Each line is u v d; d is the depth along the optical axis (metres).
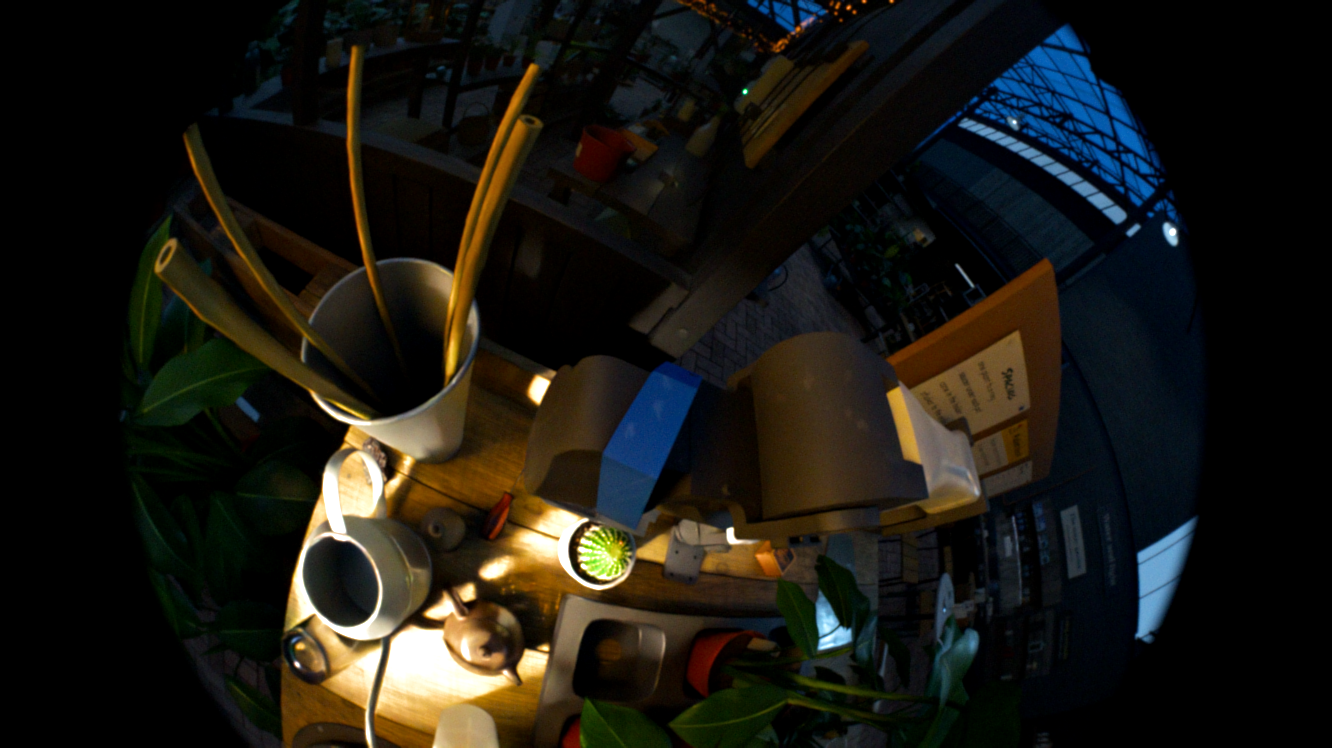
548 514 0.423
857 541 0.784
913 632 2.087
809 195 0.308
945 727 0.115
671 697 0.325
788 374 0.111
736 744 0.164
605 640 0.374
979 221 4.264
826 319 3.543
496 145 0.134
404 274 0.206
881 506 0.098
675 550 0.489
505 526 0.383
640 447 0.091
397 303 0.226
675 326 0.546
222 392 0.144
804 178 0.293
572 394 0.103
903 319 2.863
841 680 0.312
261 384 0.512
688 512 0.144
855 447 0.087
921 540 2.855
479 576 0.333
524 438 0.453
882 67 0.216
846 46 0.262
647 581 0.451
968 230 4.554
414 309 0.243
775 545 0.102
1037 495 2.219
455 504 0.358
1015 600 1.836
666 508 0.161
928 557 2.847
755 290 0.790
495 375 0.404
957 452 0.148
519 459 0.435
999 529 2.610
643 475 0.087
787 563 0.557
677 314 0.522
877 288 4.024
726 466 0.120
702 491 0.107
